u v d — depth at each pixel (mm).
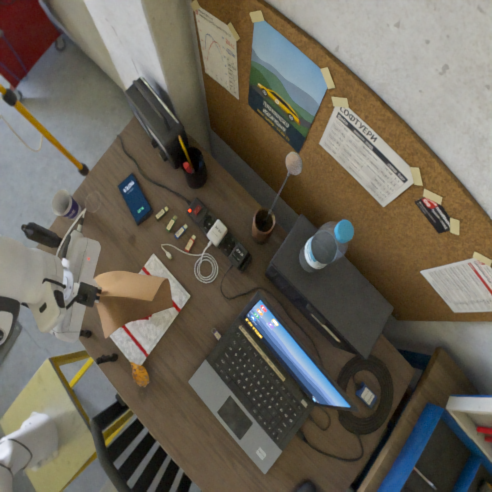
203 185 928
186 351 837
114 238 896
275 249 892
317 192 814
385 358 833
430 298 702
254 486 768
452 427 735
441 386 786
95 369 1529
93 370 1528
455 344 765
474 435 664
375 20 352
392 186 546
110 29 795
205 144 1246
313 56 475
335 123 554
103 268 879
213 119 1020
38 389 965
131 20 643
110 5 663
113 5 650
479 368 728
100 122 1805
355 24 381
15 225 1679
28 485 1390
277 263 660
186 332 846
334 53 450
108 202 918
